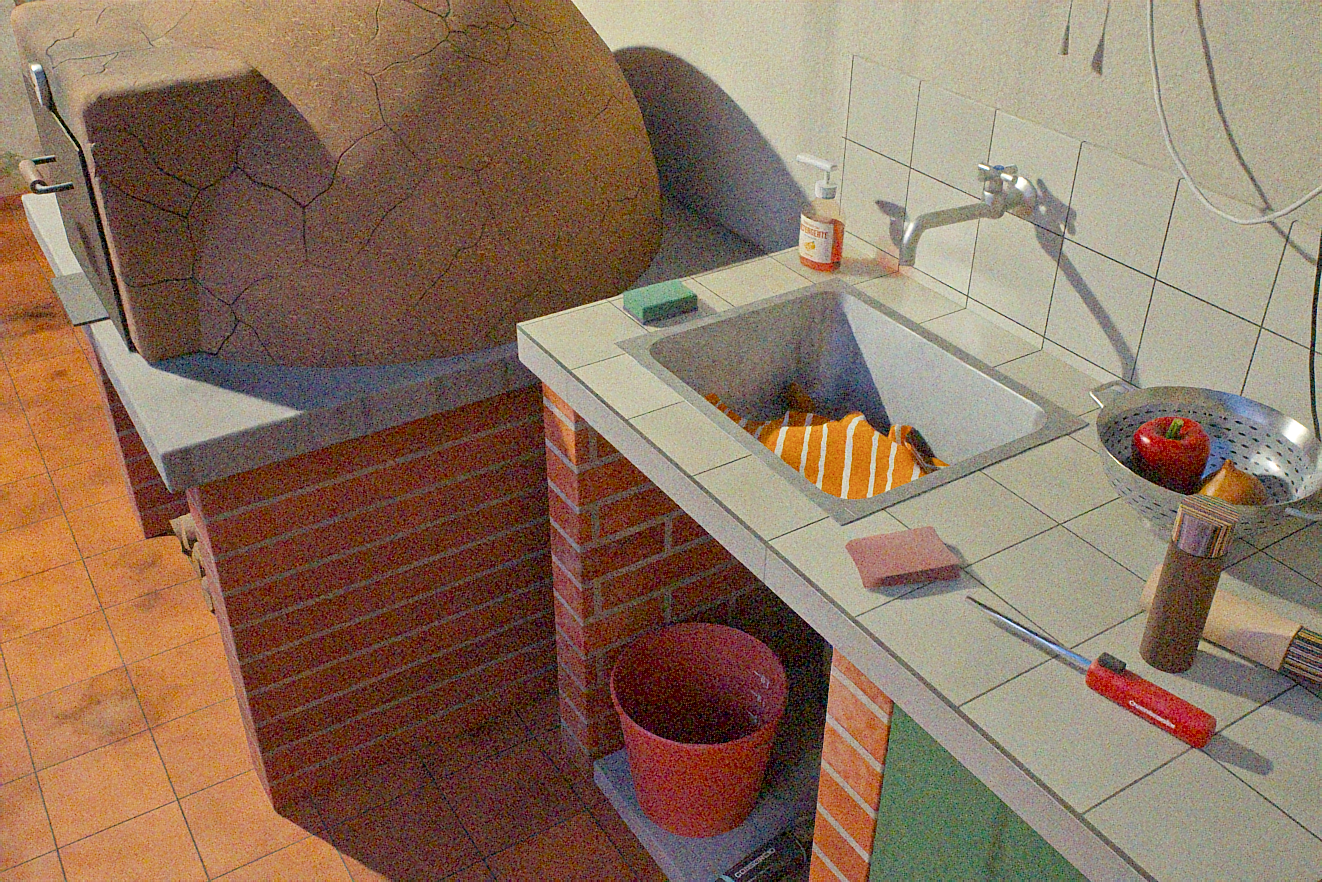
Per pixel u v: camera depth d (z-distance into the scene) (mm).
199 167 1817
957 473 1500
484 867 2089
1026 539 1396
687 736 2240
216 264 1876
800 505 1449
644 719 2173
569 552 1992
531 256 1954
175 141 1782
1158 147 1516
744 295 1903
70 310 2066
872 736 1379
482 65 1904
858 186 1996
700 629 2145
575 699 2170
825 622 1335
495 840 2135
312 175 1827
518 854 2111
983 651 1244
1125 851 1041
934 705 1209
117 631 2578
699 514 1510
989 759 1159
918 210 1893
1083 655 1239
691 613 2173
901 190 1912
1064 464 1520
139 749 2308
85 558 2779
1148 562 1361
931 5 1765
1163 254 1540
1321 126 1337
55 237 2326
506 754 2298
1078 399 1648
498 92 1911
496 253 1918
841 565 1357
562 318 1839
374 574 2055
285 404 1829
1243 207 1429
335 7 1867
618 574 2028
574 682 2149
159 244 1838
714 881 2006
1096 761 1123
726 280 1946
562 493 1945
